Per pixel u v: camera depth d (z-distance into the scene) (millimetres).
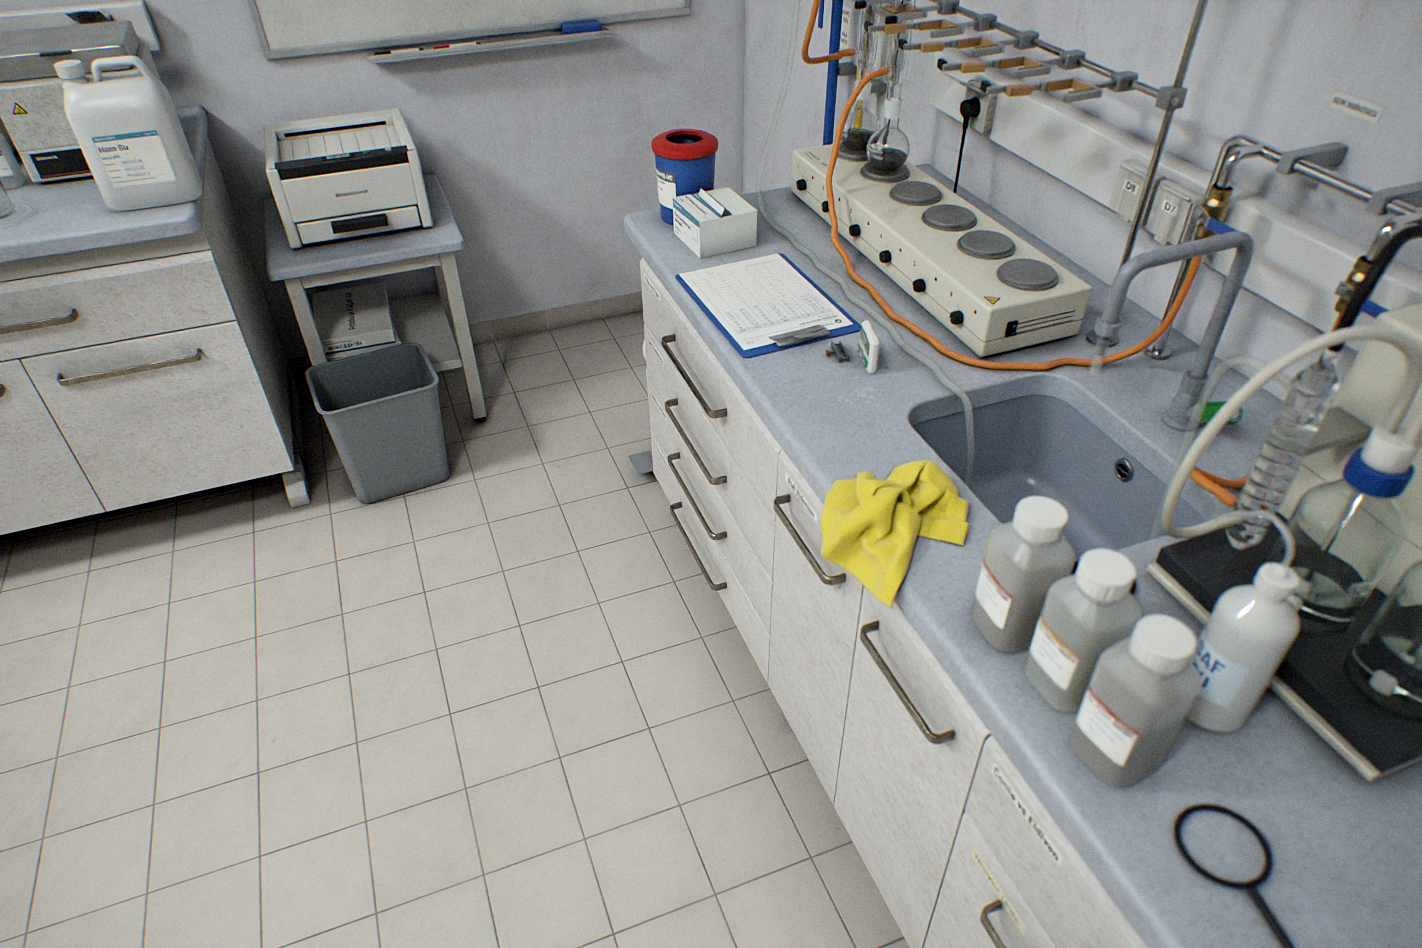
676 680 2160
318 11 2520
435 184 2816
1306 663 1009
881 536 1218
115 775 1981
